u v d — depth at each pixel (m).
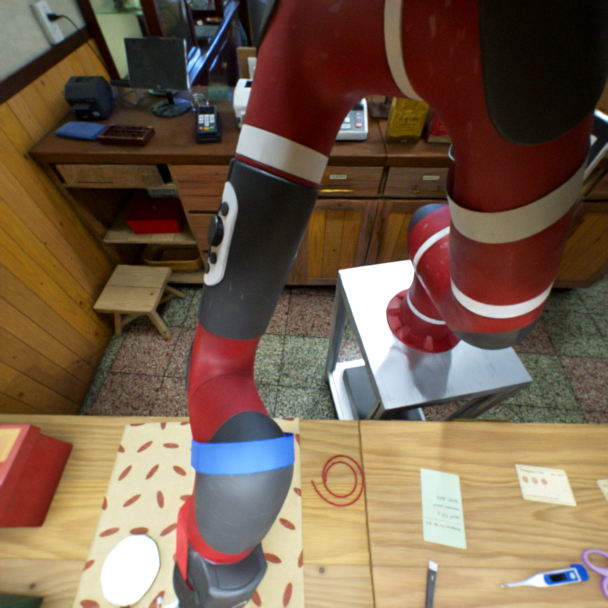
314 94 0.249
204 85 2.117
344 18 0.197
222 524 0.271
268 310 0.353
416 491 0.541
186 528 0.314
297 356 1.684
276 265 0.317
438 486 0.545
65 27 1.406
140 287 1.630
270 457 0.275
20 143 1.182
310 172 0.286
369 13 0.182
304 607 0.455
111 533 0.505
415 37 0.171
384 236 1.534
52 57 1.320
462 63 0.166
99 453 0.576
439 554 0.491
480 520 0.517
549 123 0.177
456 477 0.553
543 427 0.604
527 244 0.257
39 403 1.281
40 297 1.280
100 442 0.587
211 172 1.263
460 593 0.464
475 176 0.214
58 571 0.478
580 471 0.560
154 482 0.548
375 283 0.923
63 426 0.604
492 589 0.467
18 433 0.478
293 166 0.275
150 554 0.482
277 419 0.612
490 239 0.256
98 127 1.287
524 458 0.572
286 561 0.485
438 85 0.181
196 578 0.306
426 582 0.471
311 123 0.262
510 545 0.497
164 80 1.304
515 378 0.749
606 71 0.178
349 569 0.480
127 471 0.558
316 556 0.489
